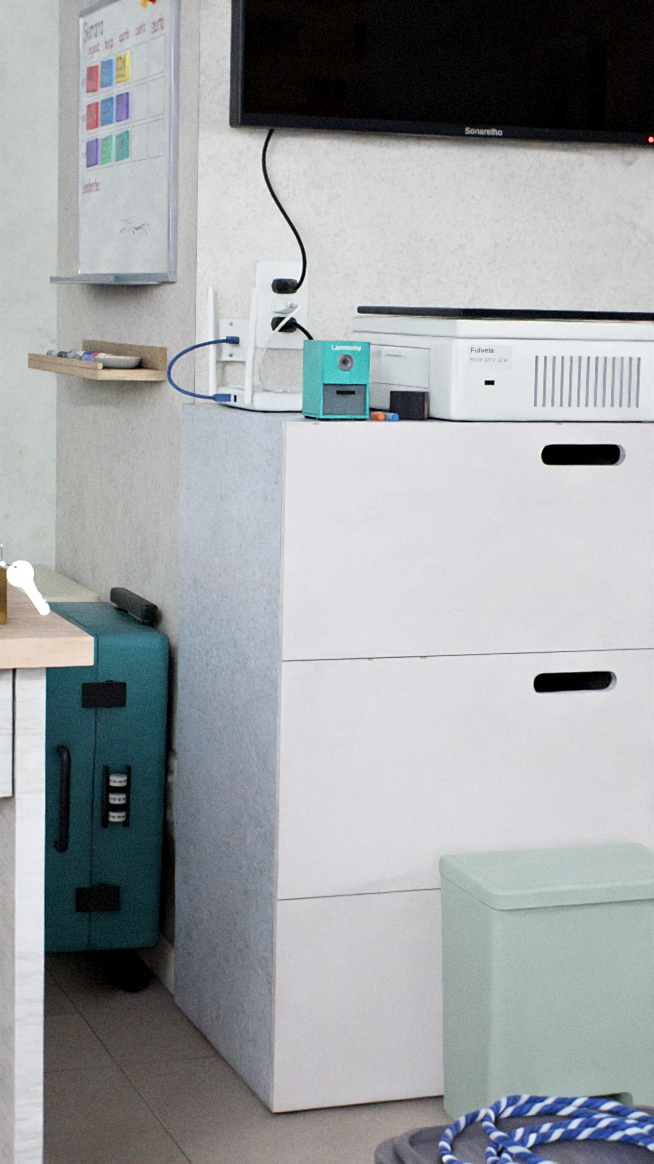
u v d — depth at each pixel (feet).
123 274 11.445
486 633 9.309
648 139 10.722
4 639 5.948
